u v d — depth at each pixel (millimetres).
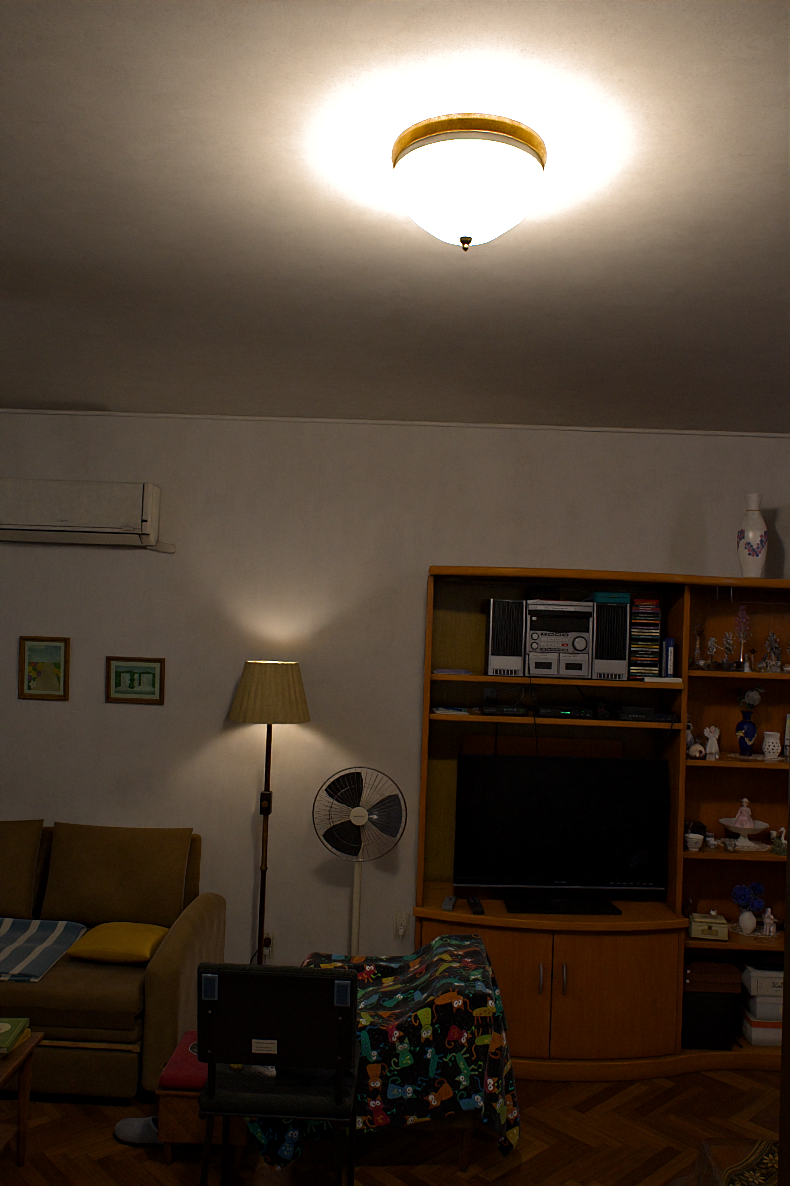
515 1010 3815
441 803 4348
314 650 4422
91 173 2044
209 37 1546
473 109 1736
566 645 3972
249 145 1899
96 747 4428
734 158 1876
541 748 4331
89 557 4463
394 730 4400
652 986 3856
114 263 2570
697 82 1621
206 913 3974
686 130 1779
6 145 1931
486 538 4424
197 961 3760
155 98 1736
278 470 4459
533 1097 3632
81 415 4490
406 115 1765
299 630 4428
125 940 3706
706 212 2124
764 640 4343
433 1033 3070
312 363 3508
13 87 1714
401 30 1510
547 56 1564
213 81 1674
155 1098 3473
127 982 3541
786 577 4386
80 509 4272
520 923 3798
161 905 4096
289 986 2574
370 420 4436
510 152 1771
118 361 3576
